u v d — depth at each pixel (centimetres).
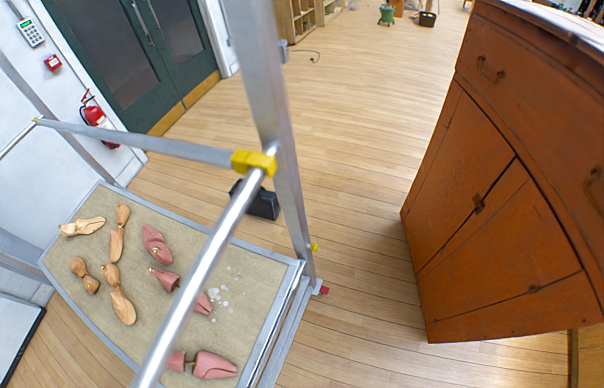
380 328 110.5
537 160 37.7
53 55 99.6
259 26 20.9
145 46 174.4
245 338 60.1
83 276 71.6
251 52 23.6
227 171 187.2
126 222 88.4
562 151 31.0
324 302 122.6
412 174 168.1
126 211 88.4
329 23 419.5
